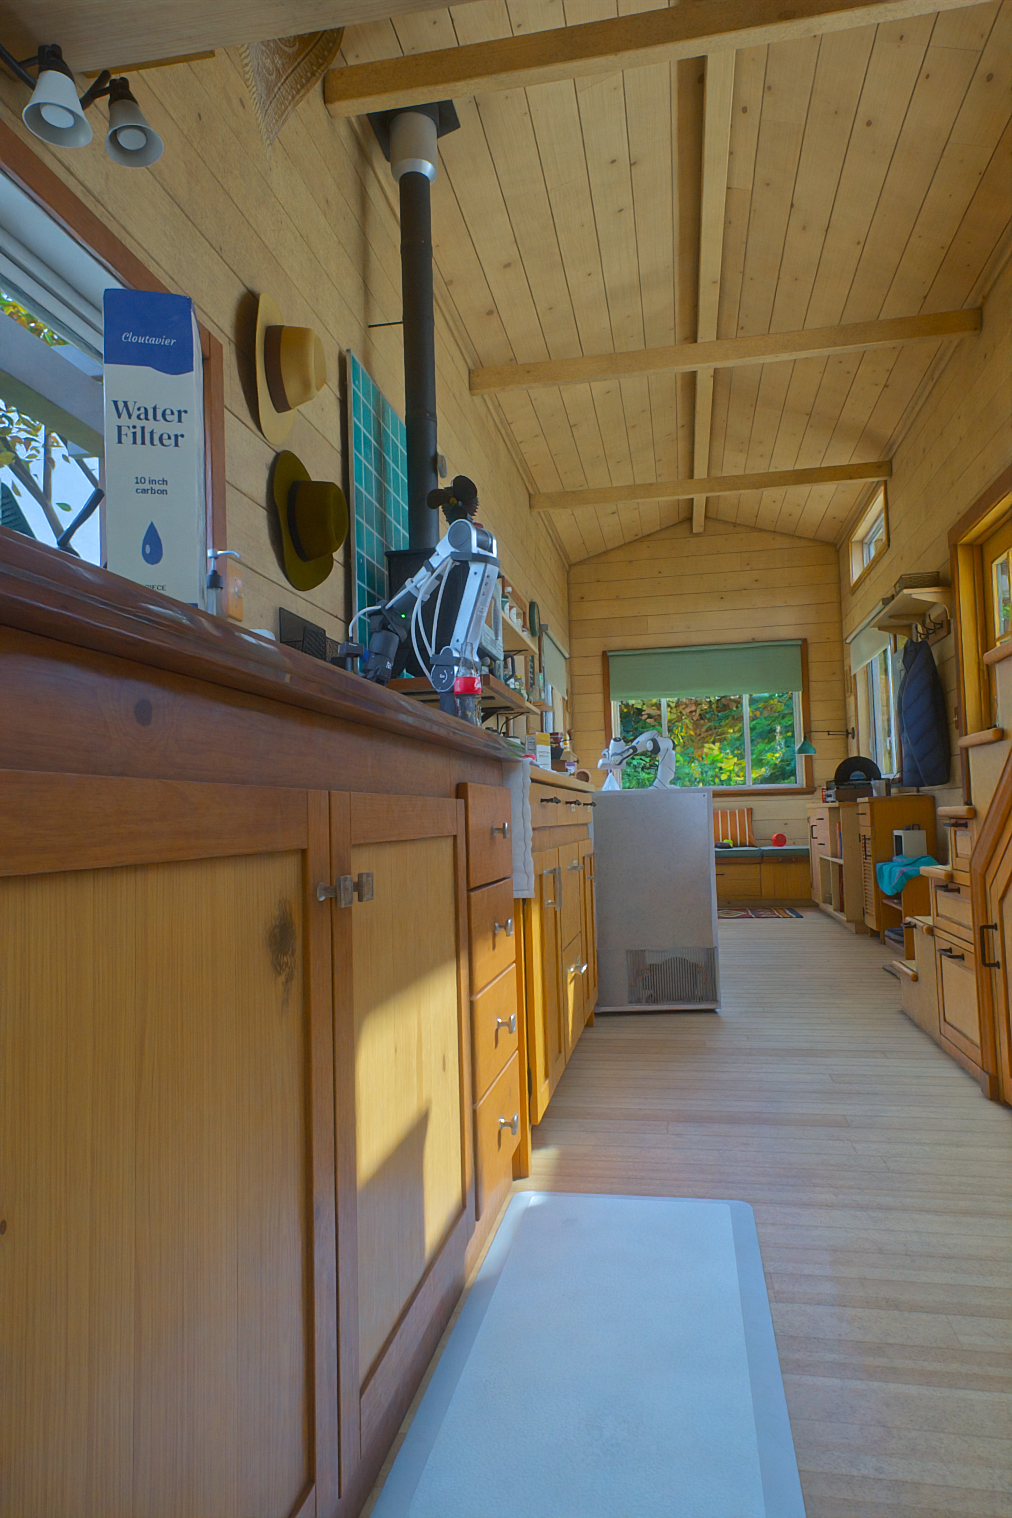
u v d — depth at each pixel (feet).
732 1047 10.199
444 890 4.829
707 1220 5.829
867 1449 3.805
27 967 1.788
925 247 13.340
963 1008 9.170
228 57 7.292
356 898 3.548
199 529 2.540
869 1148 7.090
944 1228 5.737
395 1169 3.885
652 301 15.590
